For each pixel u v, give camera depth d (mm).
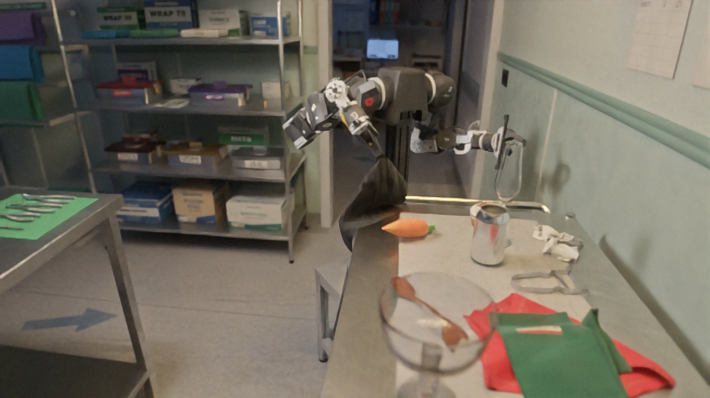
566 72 1433
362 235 984
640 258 942
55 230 1105
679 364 616
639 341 663
